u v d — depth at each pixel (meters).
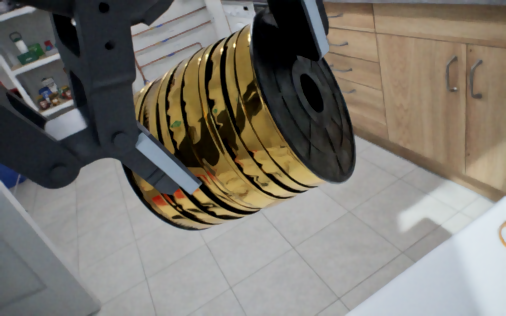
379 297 0.408
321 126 0.158
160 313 1.524
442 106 1.413
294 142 0.131
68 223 2.352
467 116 1.329
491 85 1.186
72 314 1.595
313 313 1.320
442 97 1.392
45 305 1.530
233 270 1.607
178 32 3.626
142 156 0.122
